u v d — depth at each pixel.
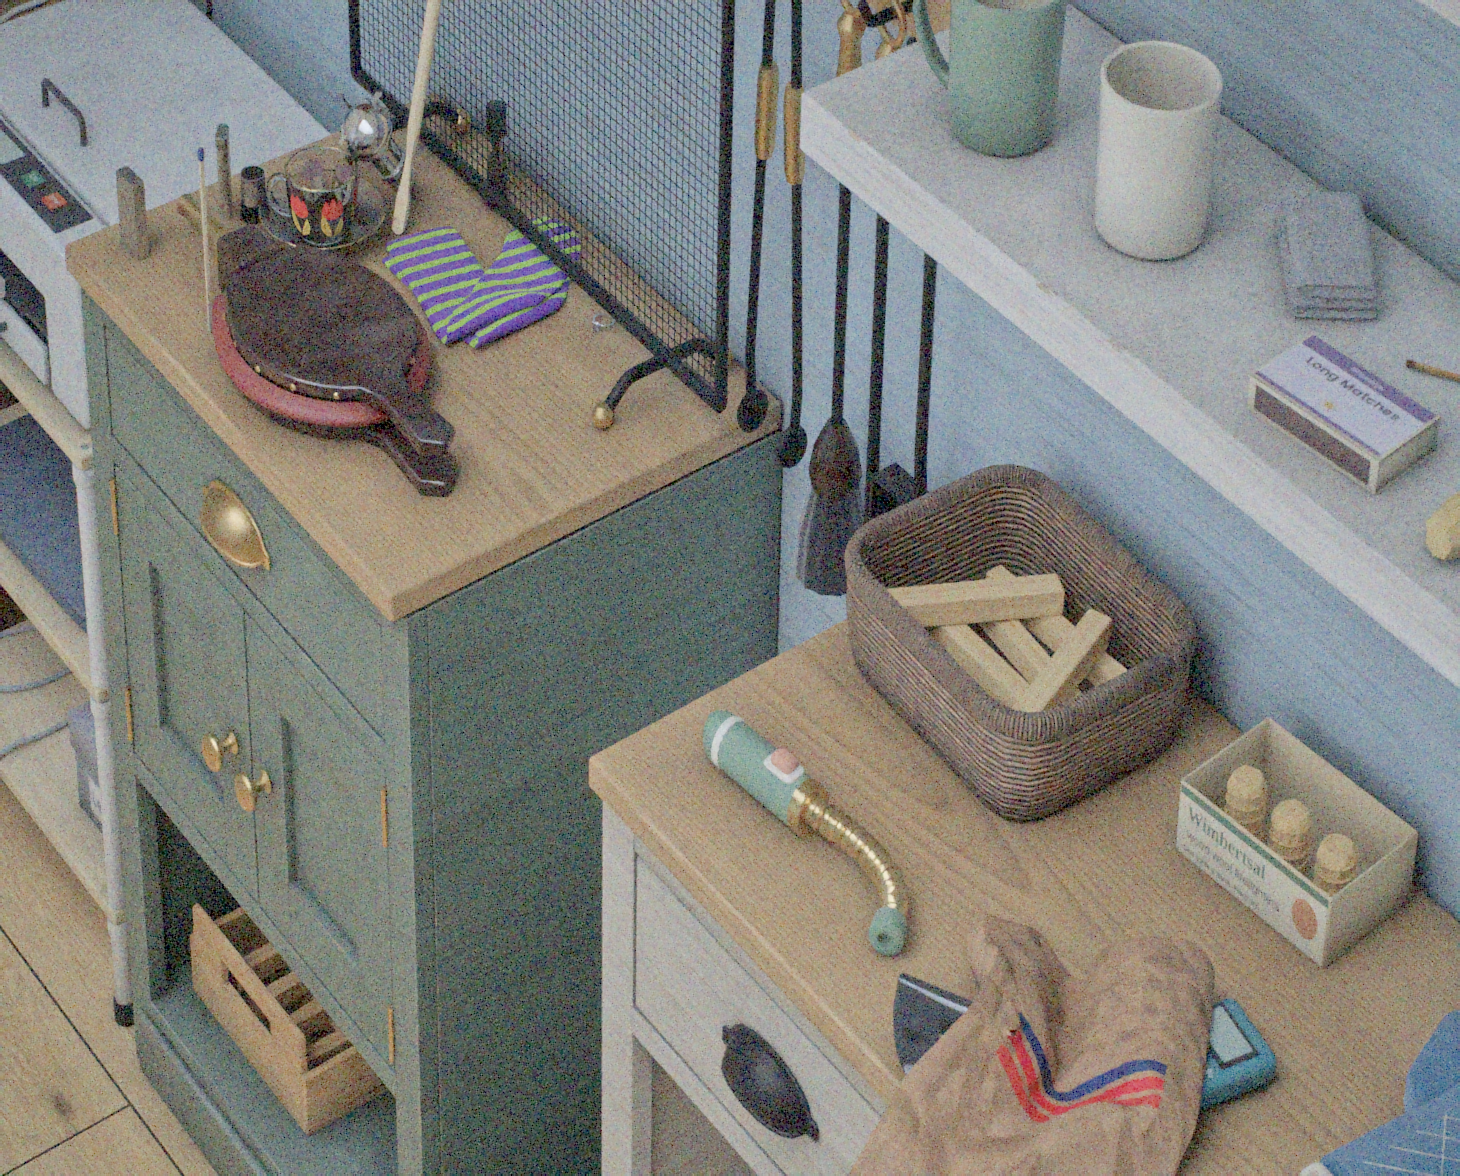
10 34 3.798
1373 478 2.329
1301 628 2.757
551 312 3.341
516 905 3.281
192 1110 3.746
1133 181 2.495
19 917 4.010
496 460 3.177
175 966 3.823
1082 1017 2.589
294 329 3.223
